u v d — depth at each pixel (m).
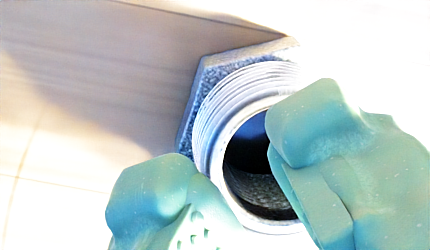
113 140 0.194
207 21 0.187
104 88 0.190
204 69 0.180
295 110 0.142
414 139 0.133
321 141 0.139
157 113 0.193
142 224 0.148
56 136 0.192
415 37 0.193
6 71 0.186
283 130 0.140
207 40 0.189
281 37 0.190
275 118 0.144
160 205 0.146
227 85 0.174
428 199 0.116
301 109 0.141
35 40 0.185
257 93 0.163
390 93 0.197
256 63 0.178
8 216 0.197
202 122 0.173
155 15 0.186
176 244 0.142
